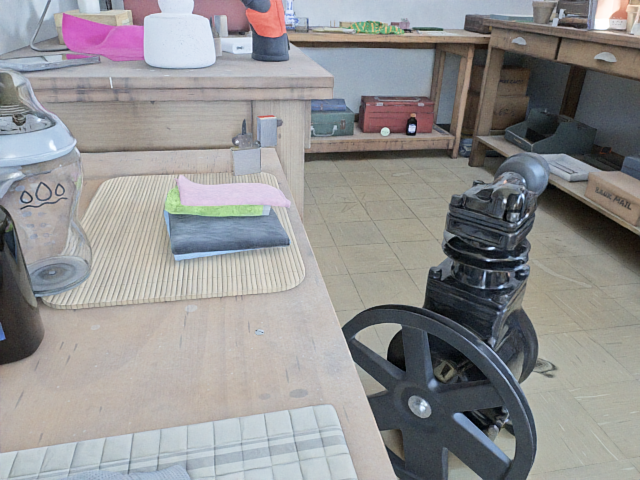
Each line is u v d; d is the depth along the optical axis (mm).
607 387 1373
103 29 1009
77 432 268
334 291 1766
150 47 769
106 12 1085
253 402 291
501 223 907
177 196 456
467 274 1007
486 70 2825
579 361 1467
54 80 690
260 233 443
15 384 298
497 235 926
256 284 399
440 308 1043
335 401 294
